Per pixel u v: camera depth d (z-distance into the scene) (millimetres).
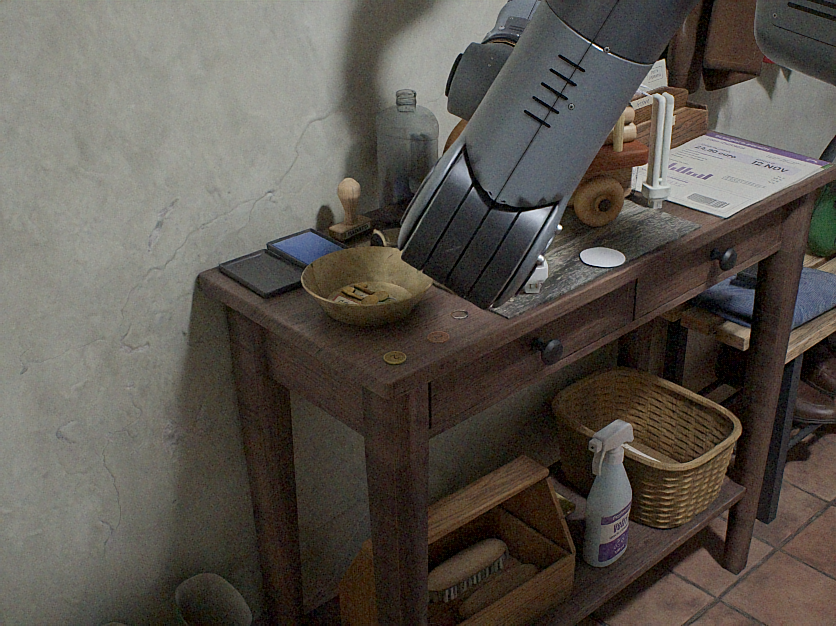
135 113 1244
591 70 678
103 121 1221
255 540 1617
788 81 2215
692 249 1454
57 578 1393
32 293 1233
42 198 1202
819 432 2438
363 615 1589
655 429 2028
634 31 672
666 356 2214
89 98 1200
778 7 783
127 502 1429
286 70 1367
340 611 1690
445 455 1864
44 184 1198
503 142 694
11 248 1197
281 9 1331
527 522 1736
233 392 1490
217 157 1340
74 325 1284
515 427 1976
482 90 1020
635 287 1466
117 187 1261
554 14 684
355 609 1603
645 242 1424
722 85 1902
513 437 1983
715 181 1609
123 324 1331
